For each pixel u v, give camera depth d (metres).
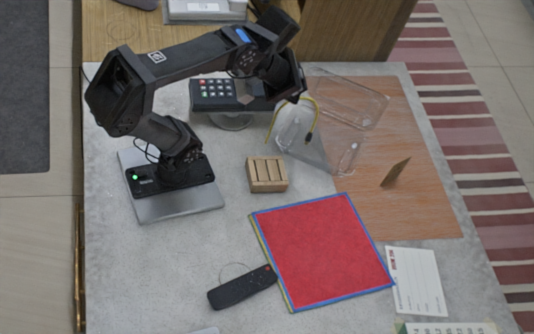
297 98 1.294
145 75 0.972
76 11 2.774
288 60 1.216
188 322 1.182
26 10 2.739
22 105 2.422
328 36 1.563
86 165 1.373
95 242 1.264
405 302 1.246
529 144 2.551
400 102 1.572
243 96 1.208
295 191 1.383
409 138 1.504
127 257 1.250
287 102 1.311
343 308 1.228
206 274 1.244
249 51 1.080
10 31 2.653
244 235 1.305
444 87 2.696
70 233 2.118
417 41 2.856
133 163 1.368
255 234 1.309
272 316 1.204
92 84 1.030
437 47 2.845
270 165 1.380
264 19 1.136
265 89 1.237
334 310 1.224
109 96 1.019
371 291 1.250
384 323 1.217
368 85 1.598
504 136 2.565
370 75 1.622
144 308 1.190
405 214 1.372
